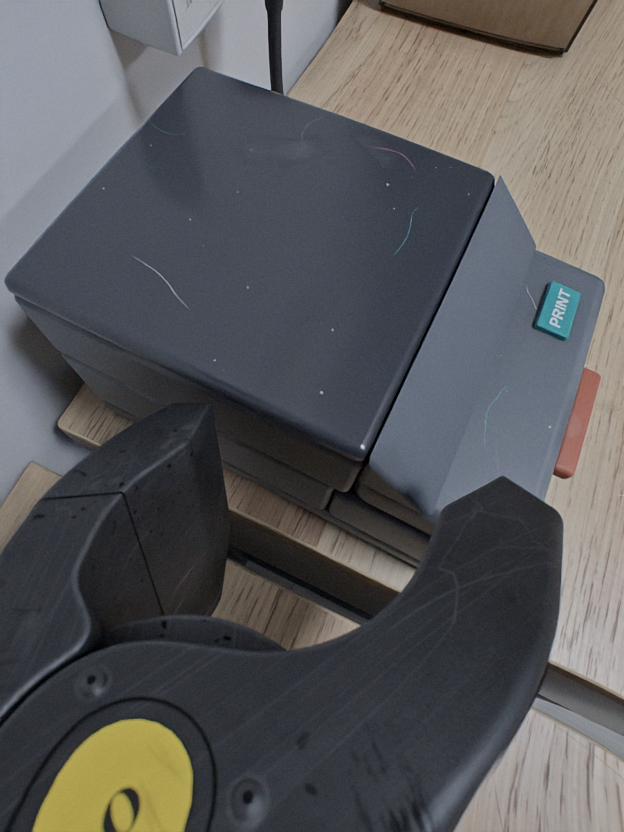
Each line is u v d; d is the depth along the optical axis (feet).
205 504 0.457
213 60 0.868
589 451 0.807
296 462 0.531
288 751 0.205
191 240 0.502
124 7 0.594
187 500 0.418
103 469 0.358
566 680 1.068
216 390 0.451
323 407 0.438
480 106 1.115
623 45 1.184
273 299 0.479
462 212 0.527
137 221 0.510
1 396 0.723
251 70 1.010
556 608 0.274
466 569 0.286
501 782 0.632
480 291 0.527
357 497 0.582
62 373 0.844
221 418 0.521
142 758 0.203
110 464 0.364
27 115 0.568
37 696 0.224
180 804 0.190
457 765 0.199
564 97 1.133
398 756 0.202
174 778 0.197
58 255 0.491
